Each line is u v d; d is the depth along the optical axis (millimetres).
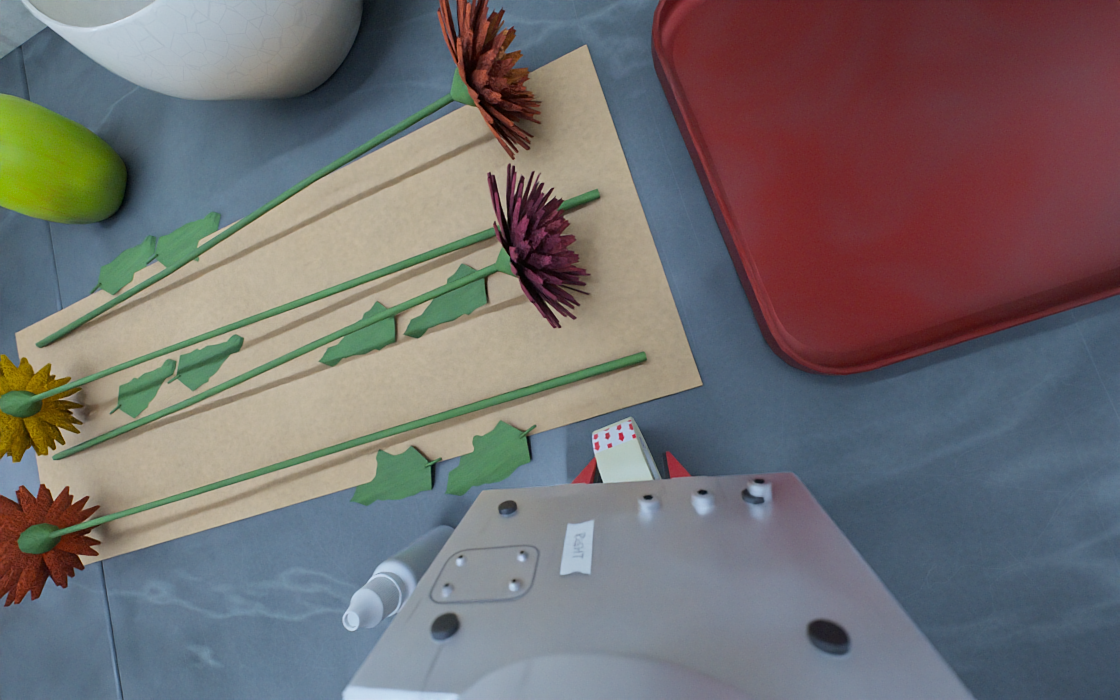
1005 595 174
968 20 177
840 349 186
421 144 246
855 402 189
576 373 212
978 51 176
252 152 279
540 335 225
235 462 274
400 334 246
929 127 180
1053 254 168
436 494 239
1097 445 168
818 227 189
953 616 178
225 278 280
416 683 74
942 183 178
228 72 202
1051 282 168
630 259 214
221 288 281
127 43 184
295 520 263
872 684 60
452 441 236
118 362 303
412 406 243
